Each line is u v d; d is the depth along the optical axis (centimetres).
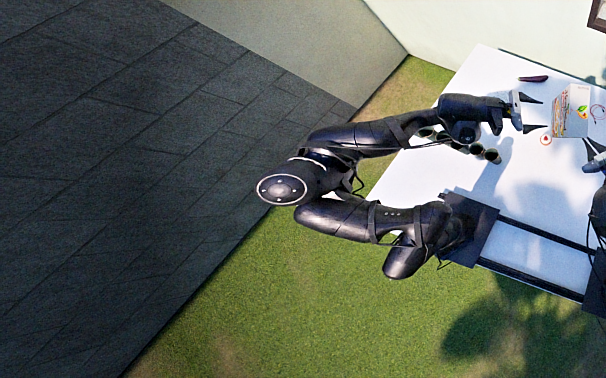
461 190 105.5
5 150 80.4
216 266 148.3
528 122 123.5
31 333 97.4
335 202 52.6
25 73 78.9
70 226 96.7
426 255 62.6
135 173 106.9
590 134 125.9
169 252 126.4
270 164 155.4
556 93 133.2
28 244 90.0
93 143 94.8
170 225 123.1
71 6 81.7
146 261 119.9
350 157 49.4
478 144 103.4
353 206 54.3
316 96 166.4
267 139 148.8
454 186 105.7
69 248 98.4
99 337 114.7
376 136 52.0
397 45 214.8
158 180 113.8
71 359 109.3
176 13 101.6
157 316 131.3
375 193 100.1
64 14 81.1
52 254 95.3
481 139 116.2
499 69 134.2
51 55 81.6
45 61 81.1
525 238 101.4
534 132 121.7
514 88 130.5
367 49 189.2
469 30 159.4
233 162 137.5
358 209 54.6
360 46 182.9
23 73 78.6
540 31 135.7
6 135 79.7
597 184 115.5
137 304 122.5
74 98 88.0
